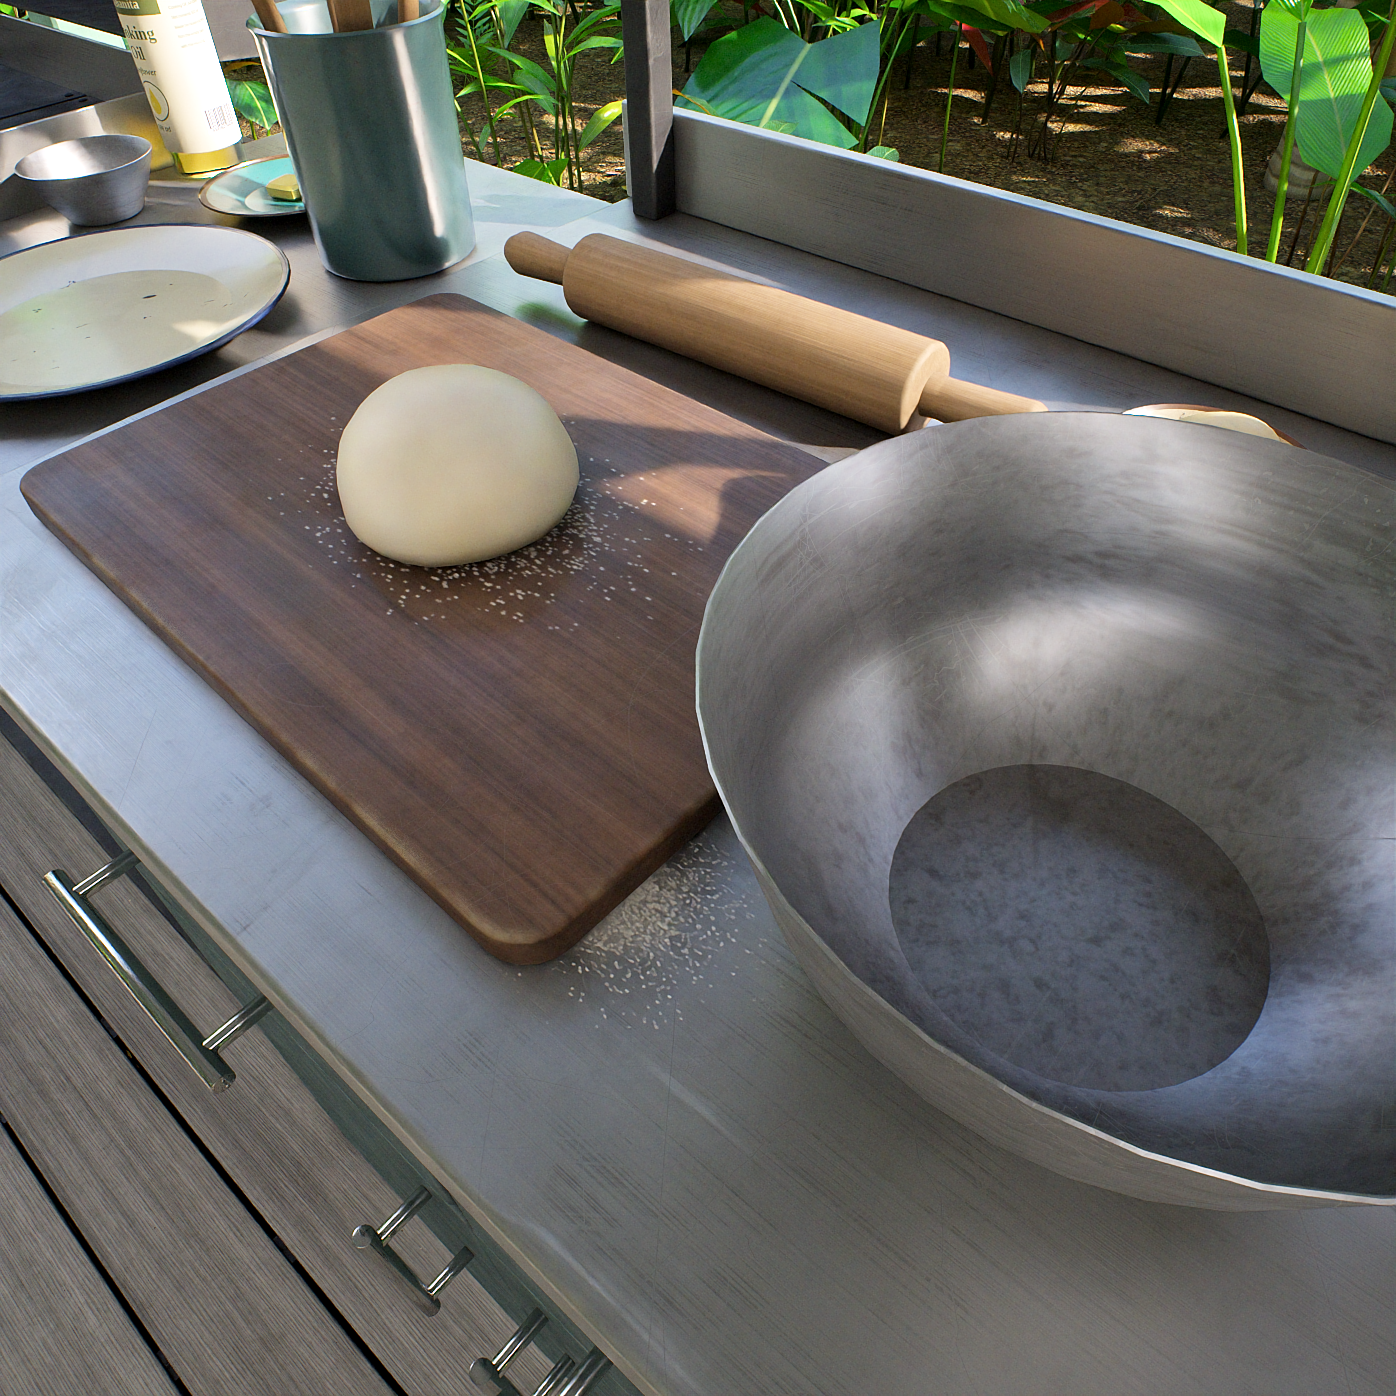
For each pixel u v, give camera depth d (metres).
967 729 0.366
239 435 0.508
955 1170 0.273
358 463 0.412
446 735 0.363
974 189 0.594
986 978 0.310
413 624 0.405
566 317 0.633
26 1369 0.986
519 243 0.627
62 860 1.422
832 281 0.665
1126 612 0.362
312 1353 0.998
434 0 0.640
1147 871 0.336
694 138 0.703
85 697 0.404
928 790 0.359
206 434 0.509
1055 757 0.369
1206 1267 0.255
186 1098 1.182
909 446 0.324
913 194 0.619
